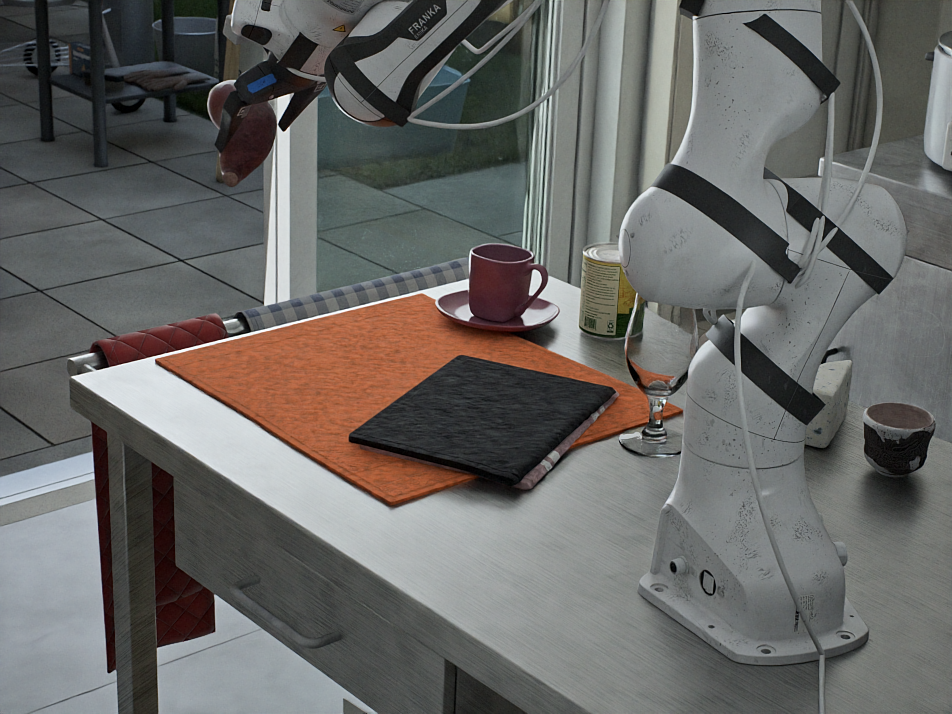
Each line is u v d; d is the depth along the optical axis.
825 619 1.646
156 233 5.474
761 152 1.574
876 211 1.608
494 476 1.914
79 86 6.167
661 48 4.462
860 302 1.634
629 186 4.629
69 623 3.405
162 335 2.280
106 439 2.323
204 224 5.568
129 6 7.115
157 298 4.975
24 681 3.220
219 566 1.977
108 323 4.792
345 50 1.869
